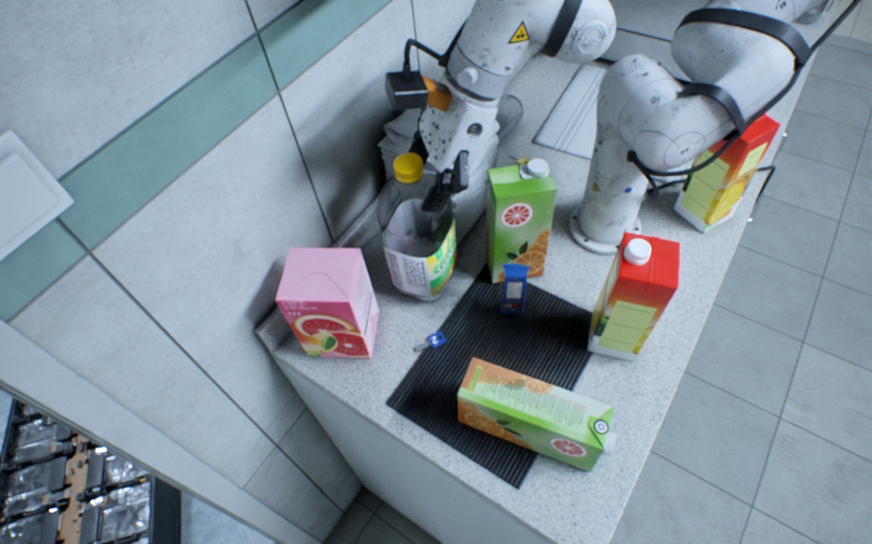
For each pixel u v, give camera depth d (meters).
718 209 0.857
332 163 0.814
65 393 0.574
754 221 1.960
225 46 0.572
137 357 0.647
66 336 0.554
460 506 0.860
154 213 0.584
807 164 2.095
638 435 0.719
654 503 1.445
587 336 0.811
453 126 0.613
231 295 0.746
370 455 1.035
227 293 0.737
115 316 0.596
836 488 1.413
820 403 1.549
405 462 0.862
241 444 0.923
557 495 0.686
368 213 0.929
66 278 0.528
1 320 0.487
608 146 0.754
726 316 1.747
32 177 0.449
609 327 0.727
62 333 0.549
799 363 1.627
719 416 1.561
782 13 0.614
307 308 0.718
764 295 1.777
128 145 0.526
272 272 0.802
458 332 0.839
